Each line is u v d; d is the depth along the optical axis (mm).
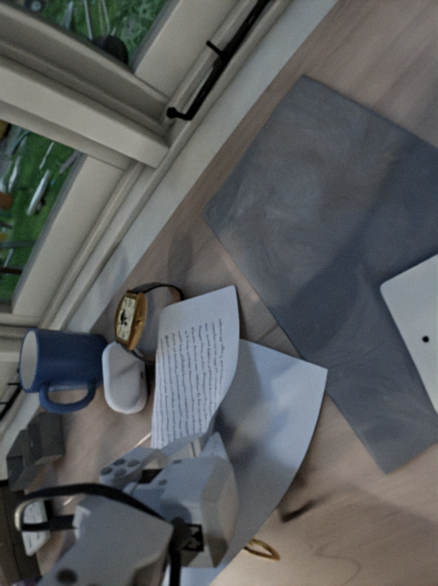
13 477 611
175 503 135
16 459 639
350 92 249
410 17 220
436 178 197
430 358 177
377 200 221
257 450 246
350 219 233
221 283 316
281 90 300
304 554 218
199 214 355
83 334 437
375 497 194
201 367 292
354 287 224
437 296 180
